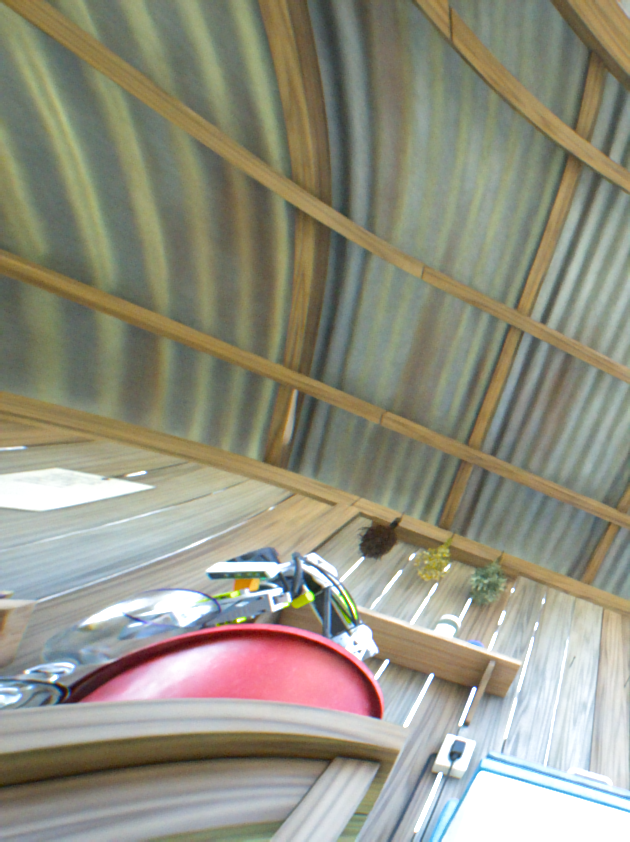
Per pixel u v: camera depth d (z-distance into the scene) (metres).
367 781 0.671
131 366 1.916
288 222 1.752
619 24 1.491
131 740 0.639
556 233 1.713
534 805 0.792
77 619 1.328
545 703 1.581
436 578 1.836
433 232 1.766
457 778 1.261
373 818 1.137
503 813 0.762
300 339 1.805
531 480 1.998
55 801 0.634
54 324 1.879
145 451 1.812
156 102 1.592
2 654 1.221
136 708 0.657
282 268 1.799
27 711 0.652
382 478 2.096
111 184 1.759
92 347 1.909
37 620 1.319
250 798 0.642
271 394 1.942
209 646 0.781
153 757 0.655
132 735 0.639
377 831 1.124
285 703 0.686
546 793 0.817
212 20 1.643
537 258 1.739
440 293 1.840
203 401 1.953
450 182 1.725
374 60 1.637
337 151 1.705
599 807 0.839
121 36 1.673
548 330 1.784
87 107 1.717
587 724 1.587
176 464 1.803
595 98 1.597
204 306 1.853
